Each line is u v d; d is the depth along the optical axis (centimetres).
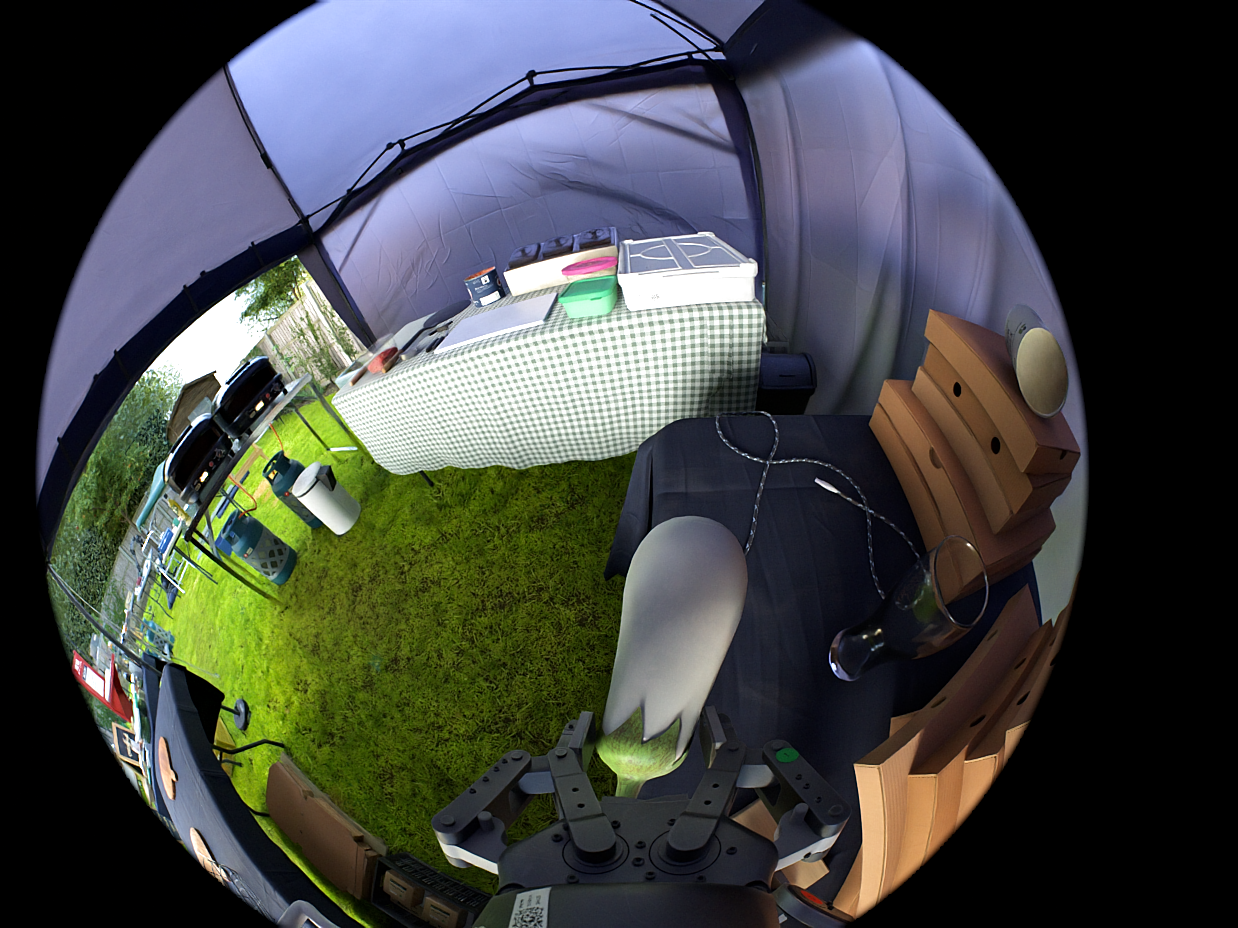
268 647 127.0
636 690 13.3
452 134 106.3
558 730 82.4
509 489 157.1
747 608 29.5
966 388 16.0
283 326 382.8
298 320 371.7
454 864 5.1
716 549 15.8
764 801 6.6
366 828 58.0
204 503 99.3
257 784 61.9
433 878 40.6
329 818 52.5
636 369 96.0
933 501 22.0
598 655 95.4
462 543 142.3
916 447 25.6
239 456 121.0
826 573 28.0
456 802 7.2
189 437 93.1
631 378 99.1
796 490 36.1
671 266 78.1
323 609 139.8
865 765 10.0
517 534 137.6
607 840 5.0
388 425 134.1
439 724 89.8
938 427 22.9
